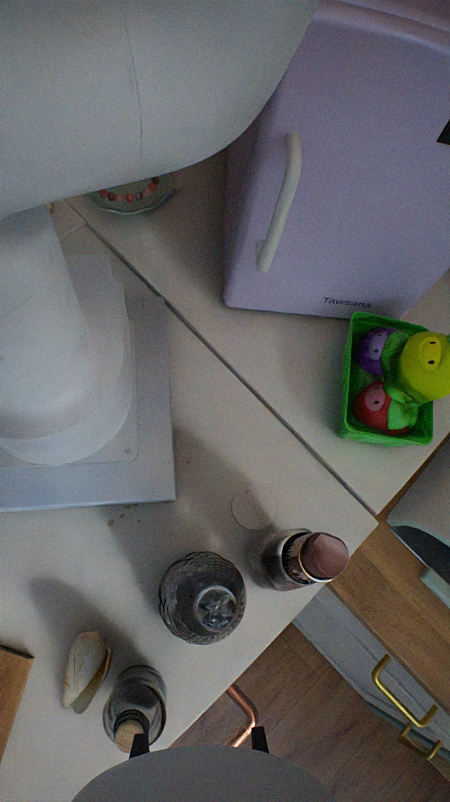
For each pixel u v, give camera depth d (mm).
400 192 263
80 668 287
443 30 172
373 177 254
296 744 973
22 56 100
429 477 480
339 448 384
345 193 268
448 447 504
